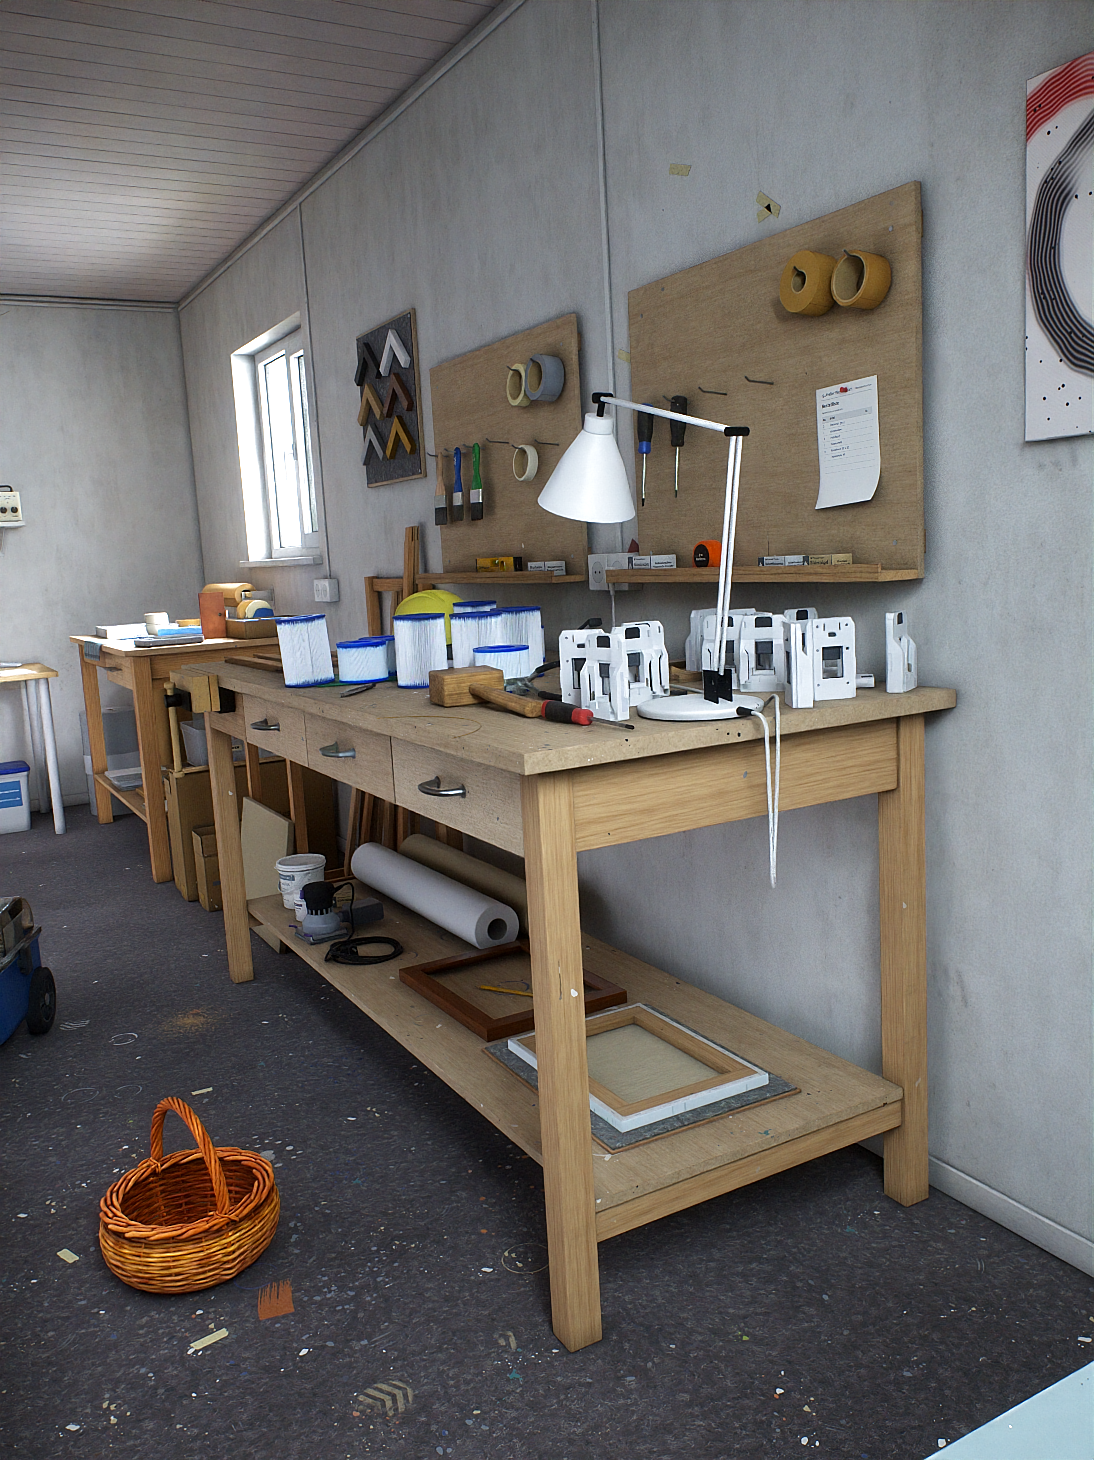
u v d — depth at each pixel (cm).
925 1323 176.1
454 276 334.1
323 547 457.5
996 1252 192.3
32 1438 162.8
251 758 394.5
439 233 339.0
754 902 248.7
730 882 255.2
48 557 589.2
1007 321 178.0
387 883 323.5
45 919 408.3
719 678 177.4
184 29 299.2
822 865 228.8
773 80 214.9
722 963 261.3
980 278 181.3
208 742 327.7
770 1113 196.6
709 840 260.1
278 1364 175.0
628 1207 177.1
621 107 256.0
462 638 232.2
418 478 372.1
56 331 580.8
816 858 230.1
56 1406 168.8
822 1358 169.9
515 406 306.1
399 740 204.1
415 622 235.7
